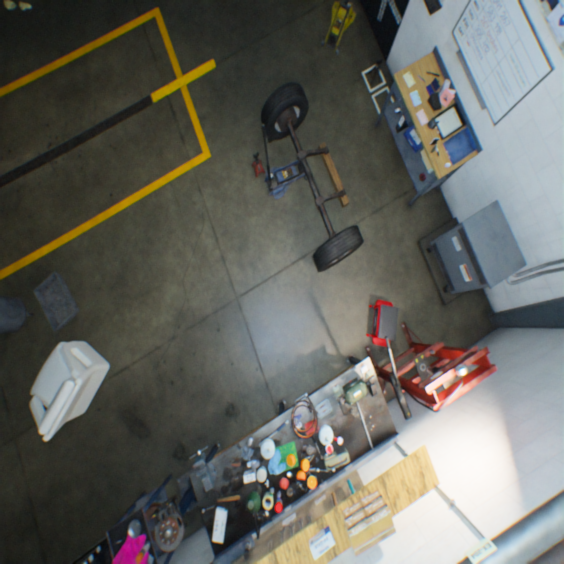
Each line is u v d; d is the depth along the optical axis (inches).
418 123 142.00
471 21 122.13
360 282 170.59
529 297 142.15
